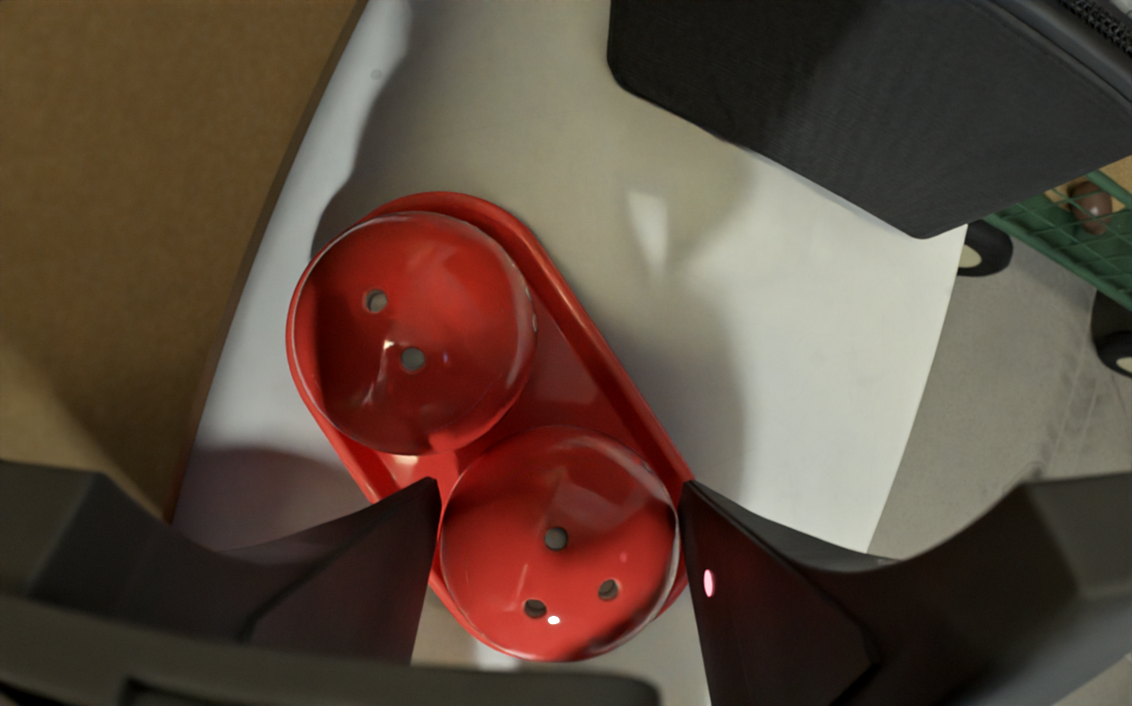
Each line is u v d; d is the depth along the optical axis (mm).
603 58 199
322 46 77
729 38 141
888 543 959
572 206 198
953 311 969
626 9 150
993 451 970
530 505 135
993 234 758
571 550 131
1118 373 965
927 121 128
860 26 112
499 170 197
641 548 136
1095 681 980
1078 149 104
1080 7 81
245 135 71
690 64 162
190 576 51
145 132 58
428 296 131
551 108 198
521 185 198
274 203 191
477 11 198
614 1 152
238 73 66
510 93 198
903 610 53
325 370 134
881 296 202
